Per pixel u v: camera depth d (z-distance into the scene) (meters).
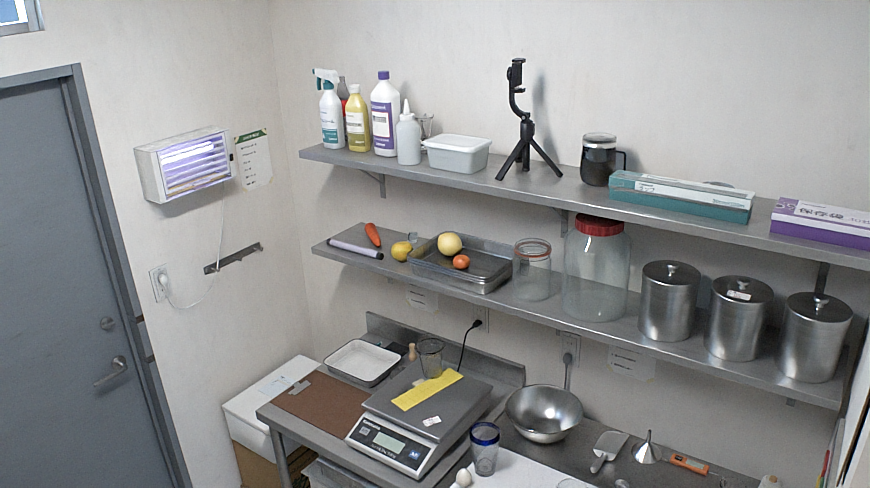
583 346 1.978
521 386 2.161
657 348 1.537
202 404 2.368
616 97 1.630
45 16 1.630
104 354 2.074
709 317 1.494
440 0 1.825
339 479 1.976
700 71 1.485
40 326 1.874
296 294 2.669
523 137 1.679
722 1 1.400
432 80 1.944
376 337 2.499
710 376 1.758
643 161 1.650
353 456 1.897
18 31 1.607
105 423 2.125
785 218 1.285
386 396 1.999
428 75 1.946
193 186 2.063
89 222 1.942
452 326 2.280
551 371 2.089
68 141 1.834
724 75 1.457
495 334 2.174
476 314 2.180
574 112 1.713
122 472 2.218
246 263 2.409
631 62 1.574
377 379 2.209
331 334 2.721
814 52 1.328
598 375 1.984
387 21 1.960
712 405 1.787
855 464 0.922
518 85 1.641
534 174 1.716
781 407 1.665
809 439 1.648
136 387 2.203
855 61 1.288
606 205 1.490
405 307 2.387
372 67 2.061
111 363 2.103
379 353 2.370
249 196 2.354
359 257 2.076
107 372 2.096
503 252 1.986
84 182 1.893
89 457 2.096
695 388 1.800
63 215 1.868
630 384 1.926
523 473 1.806
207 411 2.395
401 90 2.027
